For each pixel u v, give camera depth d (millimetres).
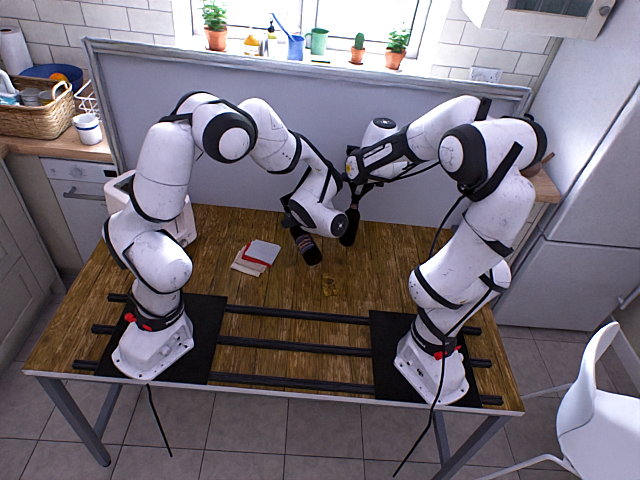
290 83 1299
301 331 1257
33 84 1707
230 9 2119
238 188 1587
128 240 907
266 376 1118
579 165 1664
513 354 2196
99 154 1613
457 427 1878
